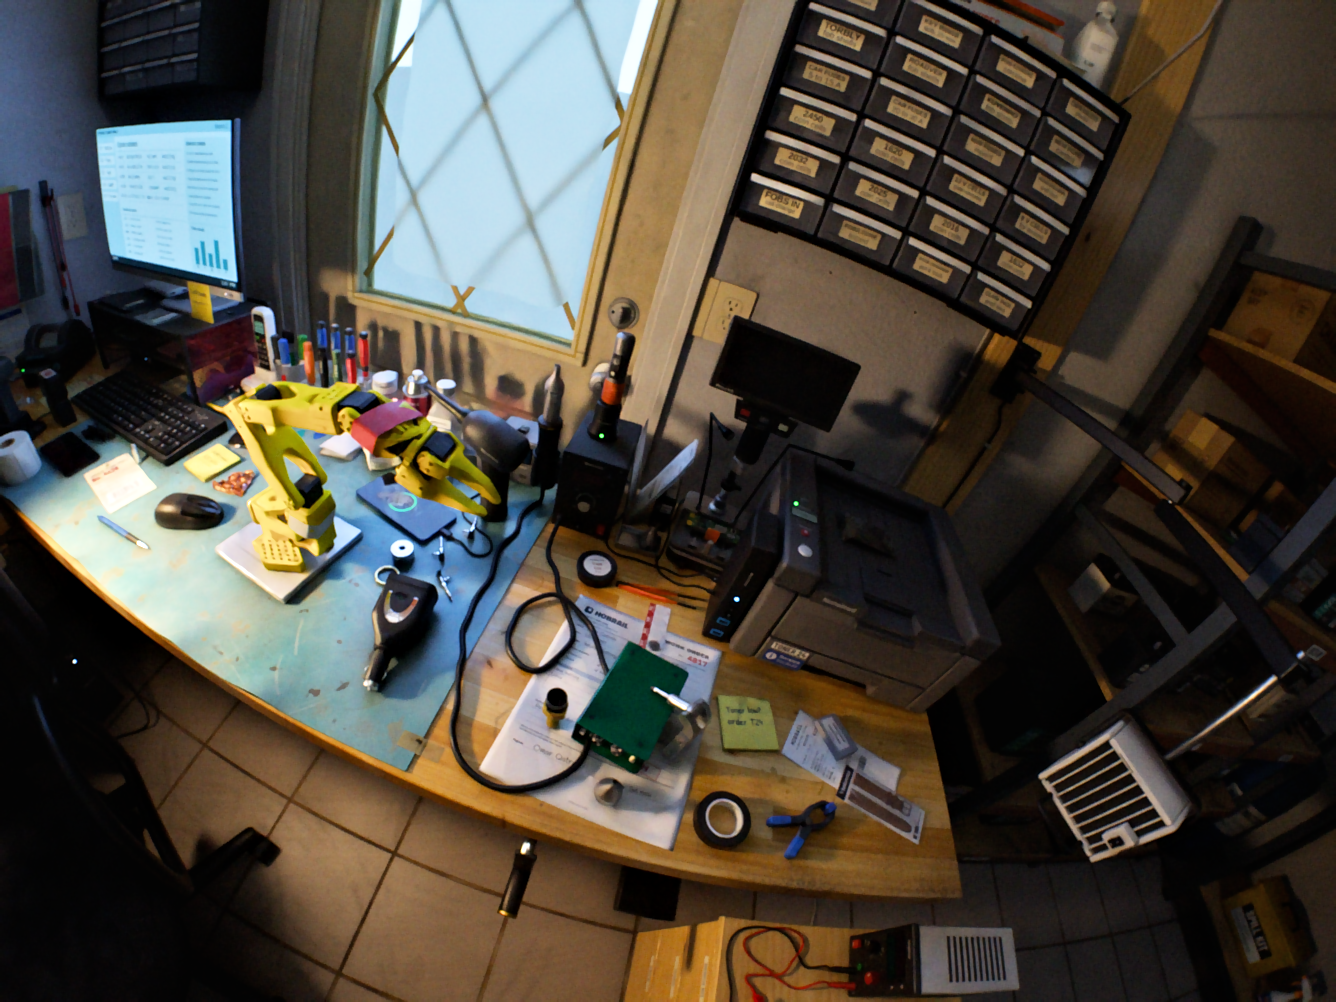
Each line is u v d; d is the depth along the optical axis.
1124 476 0.791
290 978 0.532
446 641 0.513
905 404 0.856
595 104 0.670
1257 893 0.657
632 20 0.577
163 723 0.801
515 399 1.041
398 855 0.830
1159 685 0.518
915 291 0.734
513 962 0.721
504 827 0.398
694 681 0.571
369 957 0.632
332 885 0.719
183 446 0.572
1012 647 1.176
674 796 0.443
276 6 0.535
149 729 0.770
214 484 0.552
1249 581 0.411
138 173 0.479
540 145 0.723
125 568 0.403
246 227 0.840
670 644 0.609
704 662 0.599
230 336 0.740
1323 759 0.770
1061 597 0.865
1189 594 0.936
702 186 0.696
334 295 0.953
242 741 0.874
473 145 0.733
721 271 0.785
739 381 0.592
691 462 0.702
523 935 0.775
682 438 0.992
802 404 0.586
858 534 0.637
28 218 0.438
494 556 0.633
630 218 0.782
